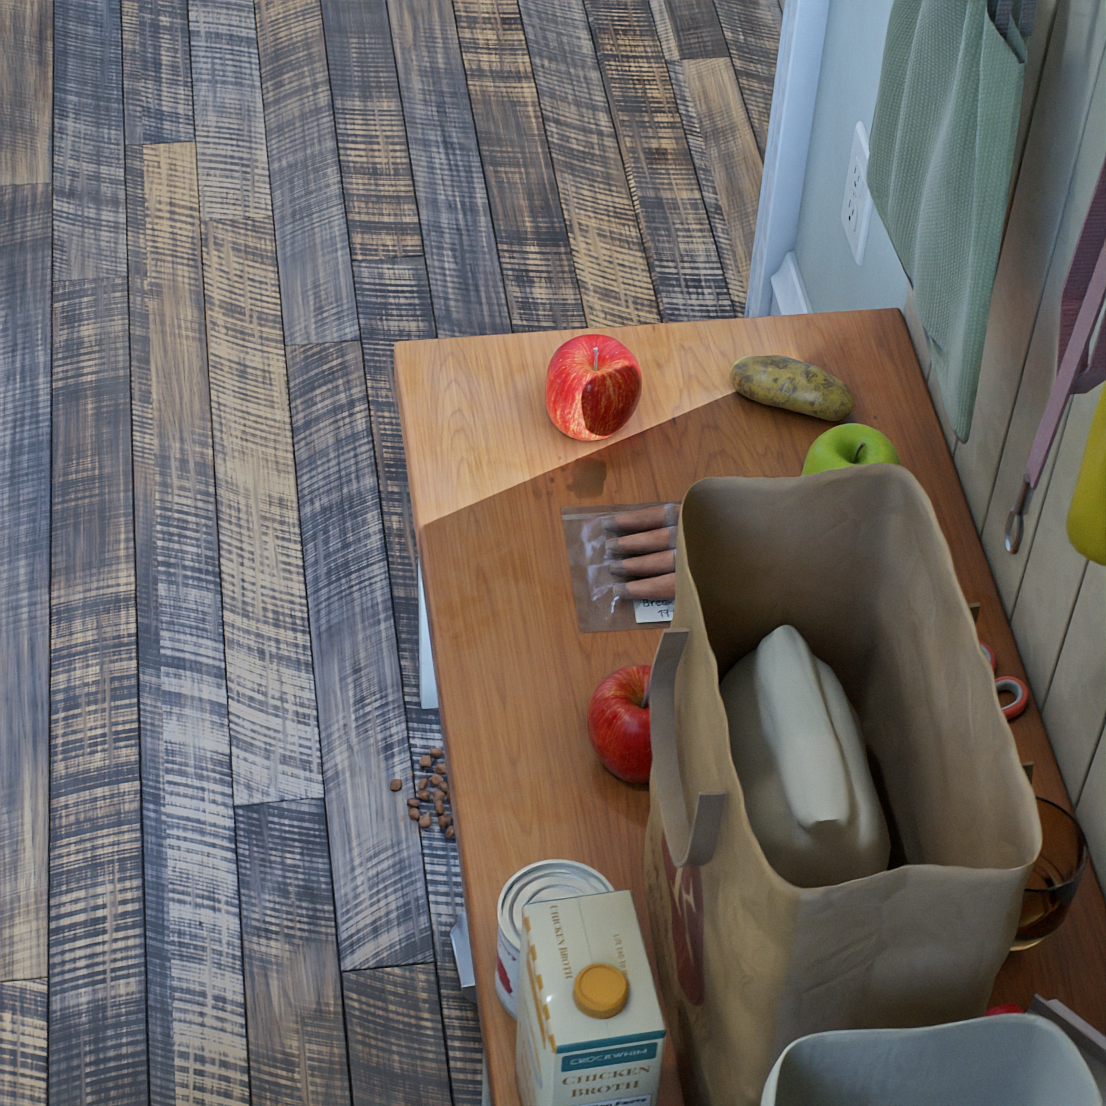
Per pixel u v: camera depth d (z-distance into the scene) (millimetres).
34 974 2041
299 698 2253
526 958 1342
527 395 1881
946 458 1849
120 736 2215
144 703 2242
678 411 1875
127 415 2498
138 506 2411
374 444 2482
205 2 2993
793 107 2271
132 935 2071
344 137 2821
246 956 2060
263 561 2367
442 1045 2008
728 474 1830
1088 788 1599
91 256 2664
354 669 2278
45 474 2437
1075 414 1567
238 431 2488
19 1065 1982
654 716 1338
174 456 2460
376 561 2372
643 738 1586
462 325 2608
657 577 1732
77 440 2471
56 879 2107
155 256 2668
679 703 1347
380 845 2143
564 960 1307
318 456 2467
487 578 1751
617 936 1319
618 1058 1291
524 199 2755
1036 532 1666
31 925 2074
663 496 1812
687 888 1376
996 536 1759
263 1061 1992
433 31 2968
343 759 2206
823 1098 1207
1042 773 1647
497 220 2729
